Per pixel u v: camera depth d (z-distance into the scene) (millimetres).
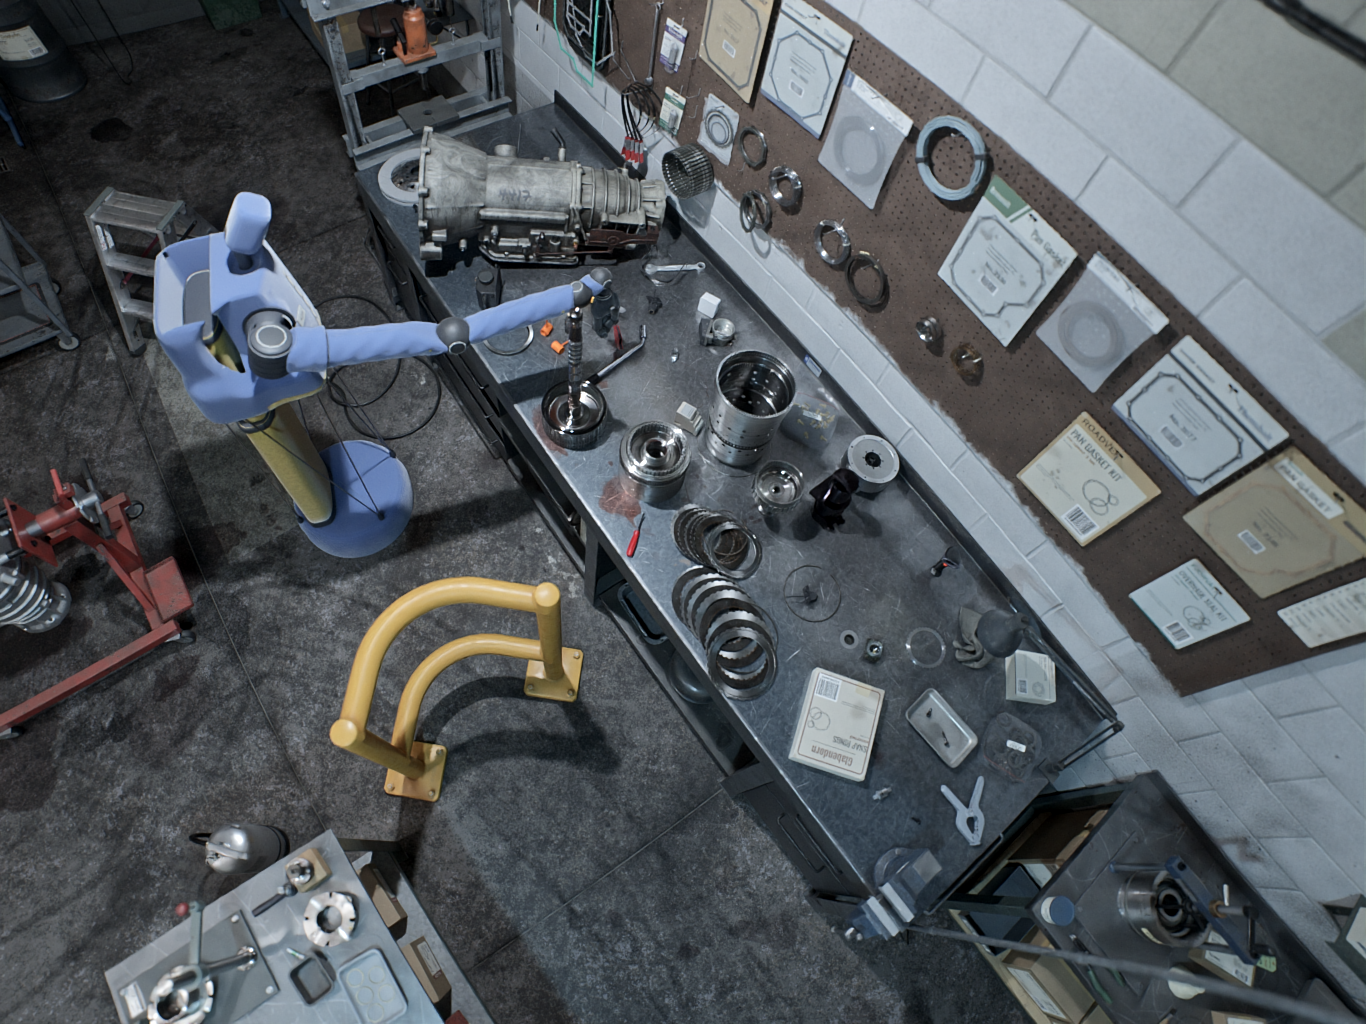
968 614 2531
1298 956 2119
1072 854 2229
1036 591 2444
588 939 2665
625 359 2795
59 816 2535
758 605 2439
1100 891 2134
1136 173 1479
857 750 2214
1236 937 1825
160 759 2693
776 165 2418
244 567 3112
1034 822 2908
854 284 2416
